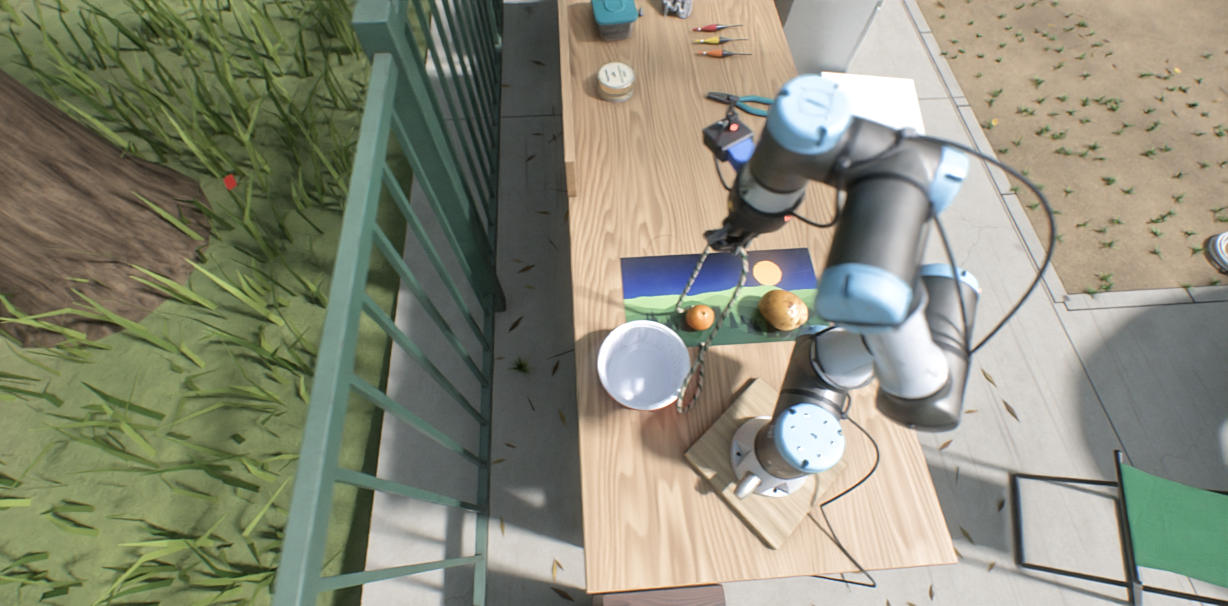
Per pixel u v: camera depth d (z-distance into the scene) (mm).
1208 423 1739
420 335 1849
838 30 2206
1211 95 2425
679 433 905
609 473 874
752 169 495
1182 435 1721
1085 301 1936
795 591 1508
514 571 1523
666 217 1107
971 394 1775
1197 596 1274
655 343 964
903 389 479
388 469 1646
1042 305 1929
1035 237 2060
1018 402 1764
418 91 976
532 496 1615
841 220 409
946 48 2549
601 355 886
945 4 2699
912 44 2560
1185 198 2157
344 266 696
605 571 809
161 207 1924
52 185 1591
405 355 1815
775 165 456
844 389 711
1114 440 1711
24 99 1545
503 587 1505
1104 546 1570
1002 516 1604
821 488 852
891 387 488
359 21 828
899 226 379
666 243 1078
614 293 1025
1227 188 2182
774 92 1275
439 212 1167
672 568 812
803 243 1081
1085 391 1784
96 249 1747
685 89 1276
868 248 373
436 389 1763
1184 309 1928
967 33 2600
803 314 947
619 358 963
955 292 535
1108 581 1392
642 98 1261
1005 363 1826
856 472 879
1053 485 1646
